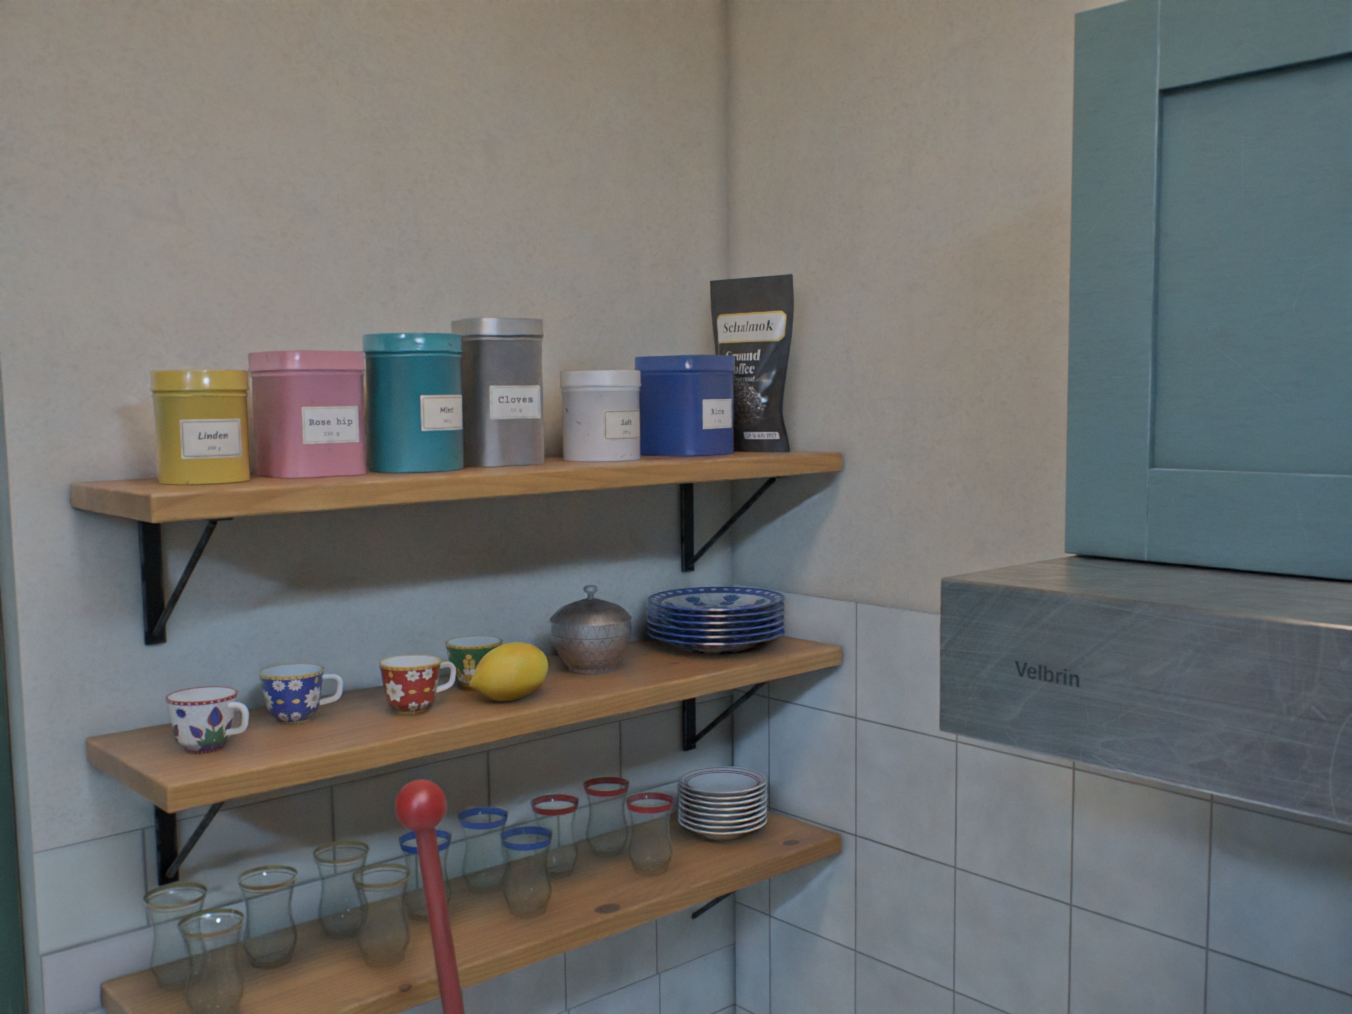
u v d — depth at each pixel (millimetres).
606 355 1596
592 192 1564
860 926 1623
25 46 1145
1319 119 871
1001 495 1428
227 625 1303
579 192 1551
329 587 1373
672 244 1653
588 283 1570
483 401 1342
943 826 1513
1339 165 864
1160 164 956
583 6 1536
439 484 1208
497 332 1337
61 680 1202
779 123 1633
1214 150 926
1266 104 896
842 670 1613
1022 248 1384
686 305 1676
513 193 1490
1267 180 900
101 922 1241
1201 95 930
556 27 1513
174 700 1171
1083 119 992
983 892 1477
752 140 1671
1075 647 853
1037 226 1368
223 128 1265
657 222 1634
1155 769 816
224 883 1320
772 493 1693
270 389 1207
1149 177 956
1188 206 944
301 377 1194
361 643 1403
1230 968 1262
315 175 1331
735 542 1753
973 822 1480
